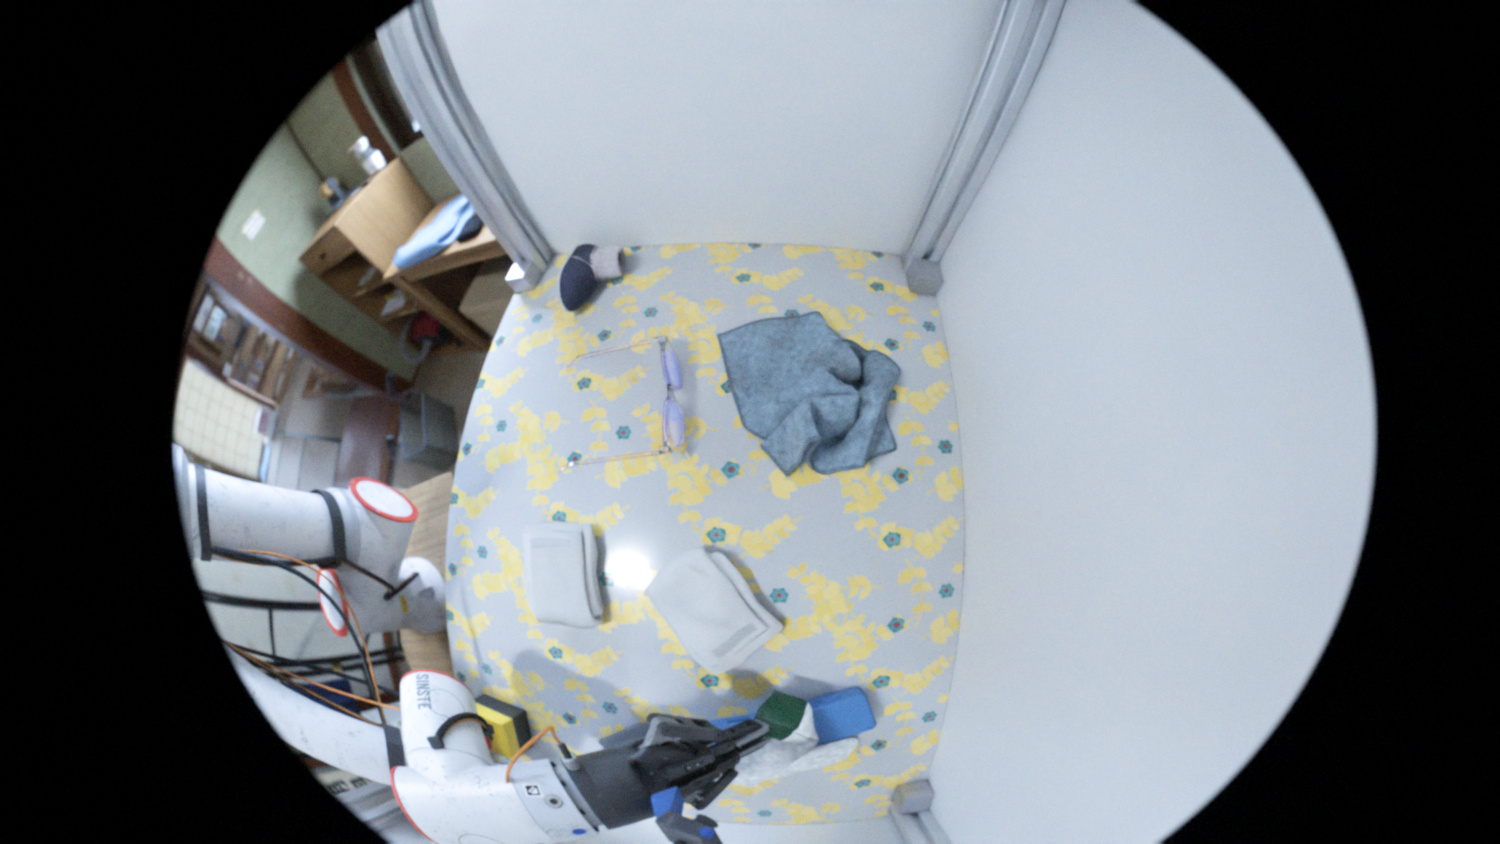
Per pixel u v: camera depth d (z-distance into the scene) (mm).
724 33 153
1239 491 68
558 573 300
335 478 1119
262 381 999
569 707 275
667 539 344
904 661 306
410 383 1303
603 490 357
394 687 764
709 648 286
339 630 174
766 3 117
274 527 94
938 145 272
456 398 1289
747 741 218
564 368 401
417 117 121
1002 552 274
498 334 418
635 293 436
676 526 349
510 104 184
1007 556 265
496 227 341
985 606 280
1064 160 155
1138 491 139
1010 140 208
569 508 350
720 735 204
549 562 302
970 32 115
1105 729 91
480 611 304
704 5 116
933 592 330
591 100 214
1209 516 85
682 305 429
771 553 343
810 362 375
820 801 241
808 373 348
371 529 246
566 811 92
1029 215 222
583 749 255
